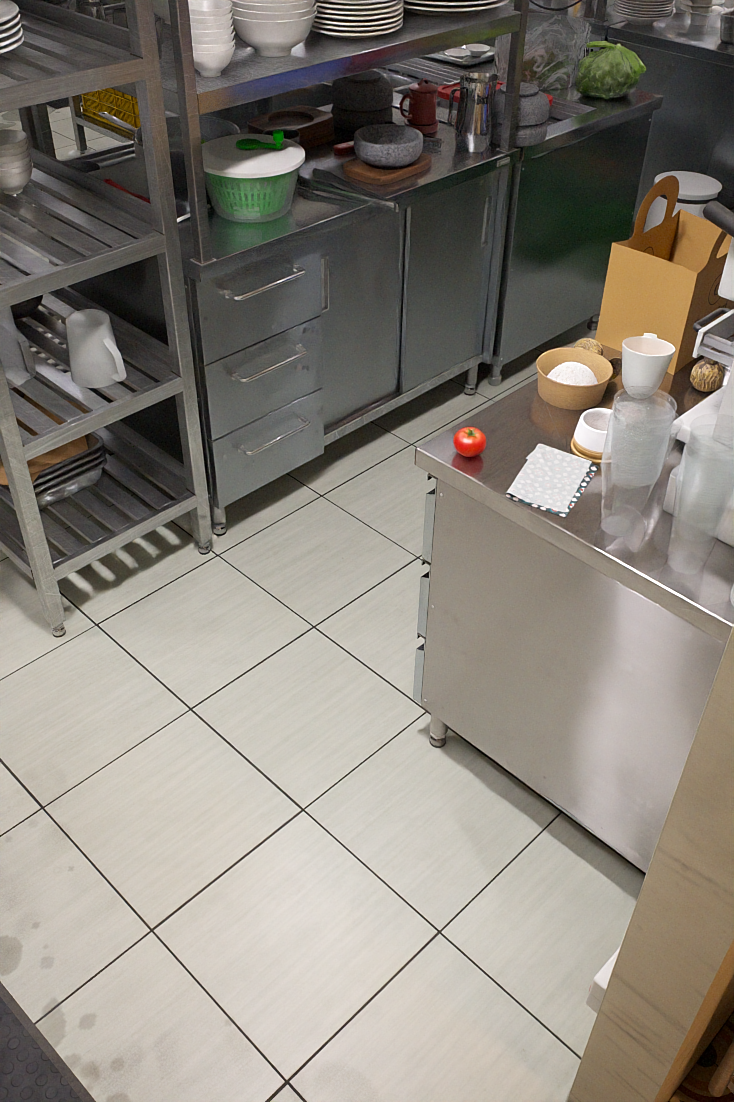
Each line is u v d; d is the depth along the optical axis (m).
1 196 2.362
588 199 3.351
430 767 2.280
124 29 2.026
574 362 1.976
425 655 2.140
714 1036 1.817
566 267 3.452
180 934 1.962
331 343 2.859
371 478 3.121
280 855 2.099
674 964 1.310
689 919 1.243
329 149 2.908
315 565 2.803
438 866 2.086
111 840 2.120
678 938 1.278
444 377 3.307
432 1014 1.851
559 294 3.503
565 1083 1.762
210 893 2.030
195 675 2.481
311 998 1.870
